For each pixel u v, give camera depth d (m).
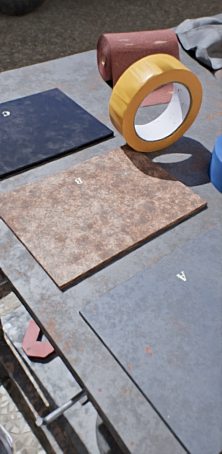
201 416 0.289
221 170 0.457
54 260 0.375
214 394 0.300
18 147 0.495
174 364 0.312
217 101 0.623
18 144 0.500
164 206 0.438
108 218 0.419
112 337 0.324
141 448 0.278
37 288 0.359
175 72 0.447
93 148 0.516
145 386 0.299
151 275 0.370
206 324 0.339
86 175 0.467
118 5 3.347
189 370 0.310
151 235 0.410
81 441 0.842
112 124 0.506
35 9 3.036
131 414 0.291
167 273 0.373
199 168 0.501
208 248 0.399
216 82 0.667
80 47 2.755
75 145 0.508
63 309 0.345
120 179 0.466
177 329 0.333
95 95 0.612
